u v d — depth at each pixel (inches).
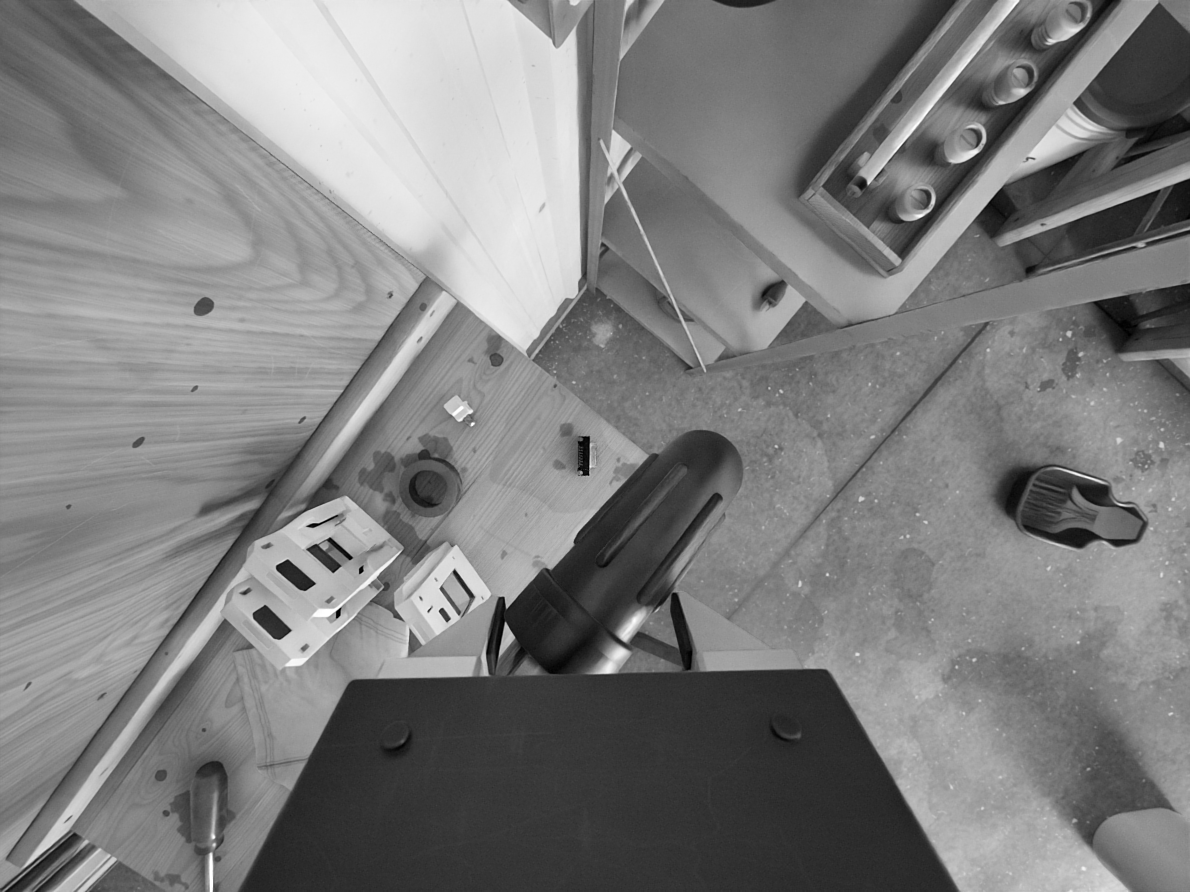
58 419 7.87
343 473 18.40
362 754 3.79
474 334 17.74
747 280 33.44
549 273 36.90
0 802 15.10
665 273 33.36
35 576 9.81
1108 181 41.17
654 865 3.07
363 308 13.76
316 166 10.86
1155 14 36.27
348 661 18.67
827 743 3.80
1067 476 53.65
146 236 7.08
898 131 17.86
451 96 13.20
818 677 4.37
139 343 8.21
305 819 3.36
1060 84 17.87
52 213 5.91
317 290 11.40
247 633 13.85
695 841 3.19
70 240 6.27
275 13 7.85
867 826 3.25
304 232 9.76
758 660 5.12
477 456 18.33
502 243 24.06
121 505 10.59
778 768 3.62
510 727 3.98
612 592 5.83
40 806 18.04
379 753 3.79
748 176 19.27
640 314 47.47
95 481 9.46
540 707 4.14
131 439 9.53
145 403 9.22
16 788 15.39
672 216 32.88
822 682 4.32
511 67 14.68
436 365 17.88
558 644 5.58
